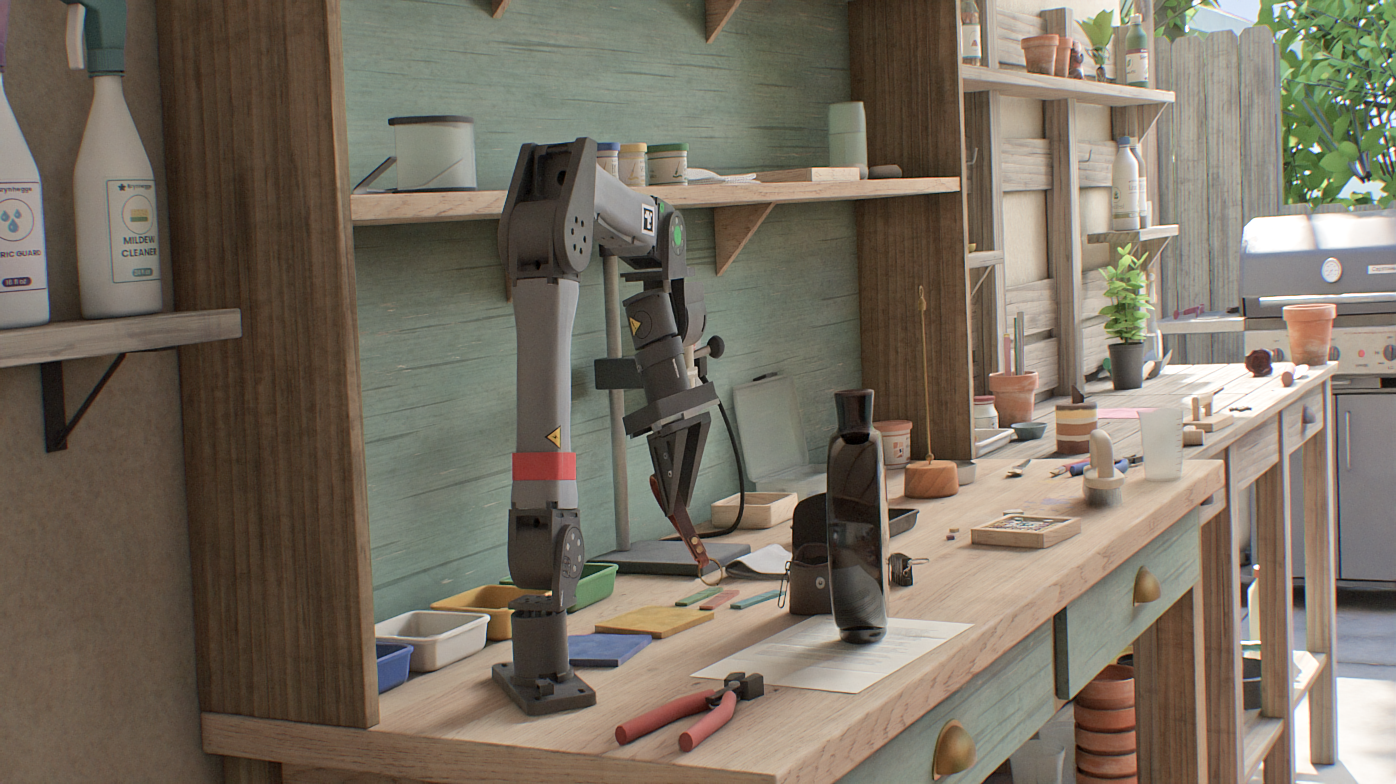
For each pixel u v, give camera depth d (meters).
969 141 3.875
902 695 1.728
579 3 2.478
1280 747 4.214
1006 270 4.153
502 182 2.308
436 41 2.186
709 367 2.809
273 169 1.727
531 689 1.774
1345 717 5.192
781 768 1.497
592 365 2.500
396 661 1.866
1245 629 6.317
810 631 1.984
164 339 1.550
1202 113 7.267
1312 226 6.440
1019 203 4.243
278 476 1.755
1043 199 4.410
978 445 3.420
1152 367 4.670
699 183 2.527
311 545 1.738
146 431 1.783
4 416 1.630
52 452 1.678
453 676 1.906
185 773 1.826
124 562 1.756
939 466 2.854
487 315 2.276
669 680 1.819
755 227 2.797
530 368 1.812
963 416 3.246
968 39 3.559
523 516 1.817
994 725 2.044
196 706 1.840
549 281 1.800
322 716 1.748
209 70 1.763
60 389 1.681
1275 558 4.187
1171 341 7.406
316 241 1.705
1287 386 4.254
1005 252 4.148
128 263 1.602
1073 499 2.735
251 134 1.739
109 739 1.736
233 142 1.753
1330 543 4.745
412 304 2.139
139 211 1.615
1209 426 3.556
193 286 1.798
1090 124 4.785
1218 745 3.694
